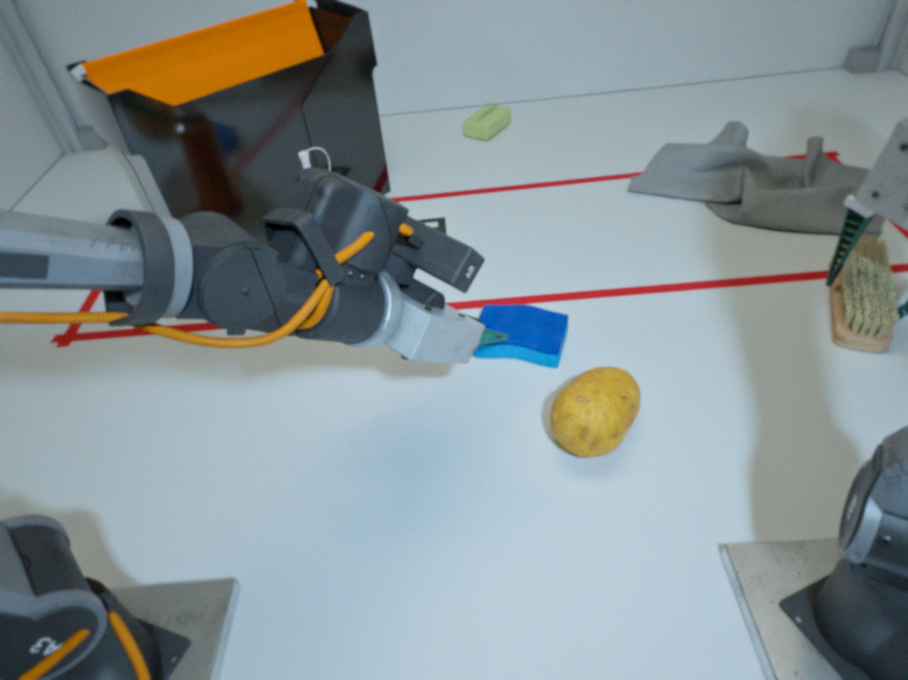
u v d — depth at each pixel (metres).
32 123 1.173
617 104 1.195
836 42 1.190
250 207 0.881
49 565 0.392
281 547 0.571
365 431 0.661
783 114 1.101
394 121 1.232
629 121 1.138
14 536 0.403
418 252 0.466
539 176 1.023
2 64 1.112
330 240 0.404
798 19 1.161
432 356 0.493
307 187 0.397
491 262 0.862
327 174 0.401
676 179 0.971
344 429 0.666
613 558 0.535
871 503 0.366
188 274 0.342
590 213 0.929
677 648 0.478
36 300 0.891
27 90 1.168
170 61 0.853
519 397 0.677
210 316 0.363
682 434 0.622
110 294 0.366
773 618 0.471
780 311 0.739
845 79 1.179
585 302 0.782
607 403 0.568
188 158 0.796
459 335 0.511
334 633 0.510
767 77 1.219
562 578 0.526
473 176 1.043
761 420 0.626
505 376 0.701
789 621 0.469
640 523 0.556
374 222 0.410
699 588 0.510
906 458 0.345
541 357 0.697
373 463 0.630
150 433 0.687
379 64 1.193
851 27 1.173
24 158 1.143
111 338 0.814
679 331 0.729
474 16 1.143
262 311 0.385
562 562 0.536
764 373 0.671
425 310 0.480
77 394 0.743
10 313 0.335
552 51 1.185
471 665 0.482
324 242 0.394
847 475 0.573
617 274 0.817
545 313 0.732
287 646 0.506
